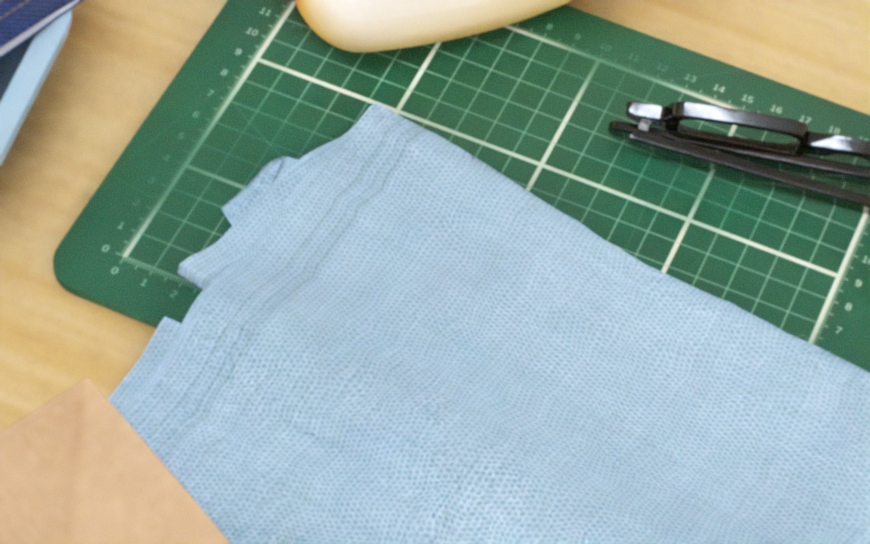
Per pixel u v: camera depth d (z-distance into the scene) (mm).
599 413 717
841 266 772
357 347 722
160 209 766
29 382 729
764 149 777
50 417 555
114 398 724
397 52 812
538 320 736
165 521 550
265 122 790
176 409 717
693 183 788
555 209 763
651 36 824
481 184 765
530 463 695
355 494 698
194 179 774
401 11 775
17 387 728
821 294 765
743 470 710
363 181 766
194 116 790
